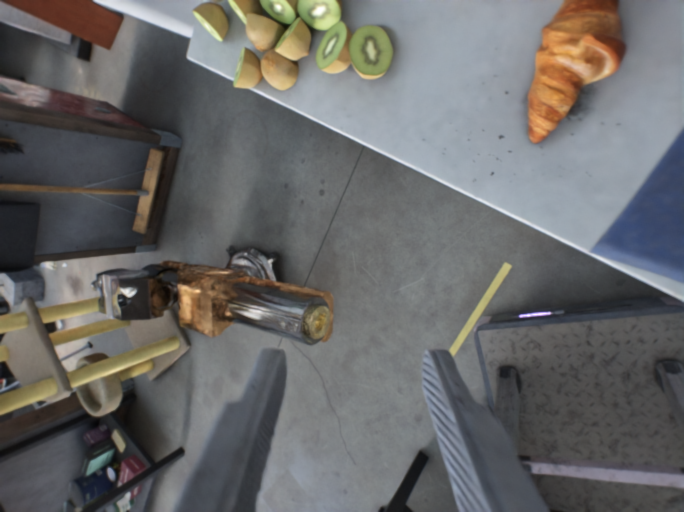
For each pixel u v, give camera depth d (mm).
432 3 434
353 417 1655
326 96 518
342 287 1602
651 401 951
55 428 2139
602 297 1137
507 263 1261
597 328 991
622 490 1007
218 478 106
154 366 2330
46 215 1657
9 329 1655
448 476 1462
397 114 470
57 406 2178
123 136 1742
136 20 2065
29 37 2671
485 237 1286
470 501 113
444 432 144
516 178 412
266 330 1330
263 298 1332
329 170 1564
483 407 136
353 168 1507
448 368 159
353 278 1569
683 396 813
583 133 376
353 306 1586
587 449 1037
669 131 344
